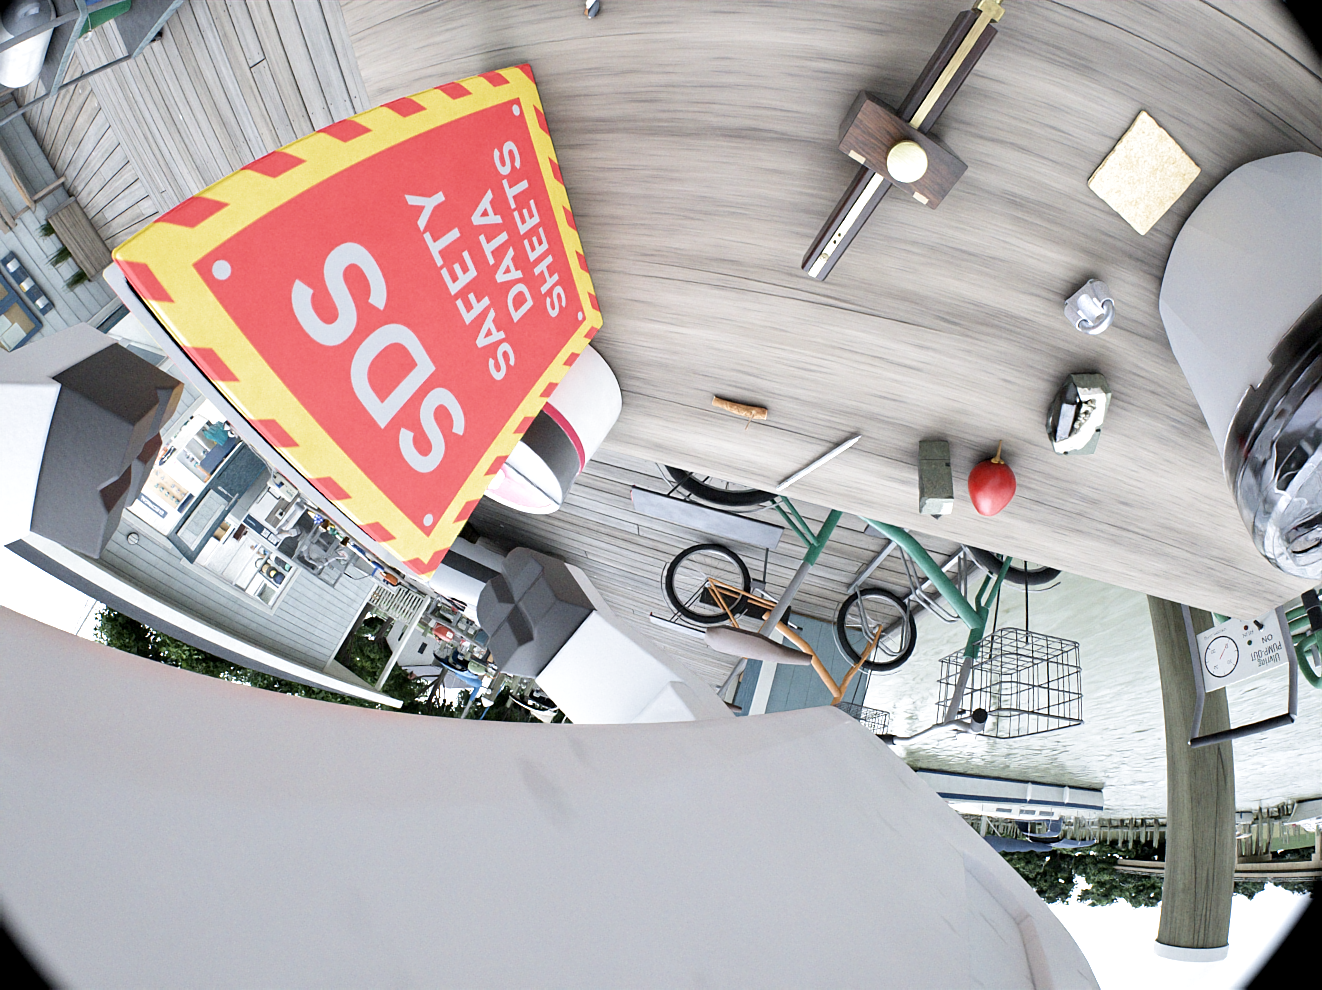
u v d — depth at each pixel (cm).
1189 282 15.4
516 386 33.7
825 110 22.5
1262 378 10.0
